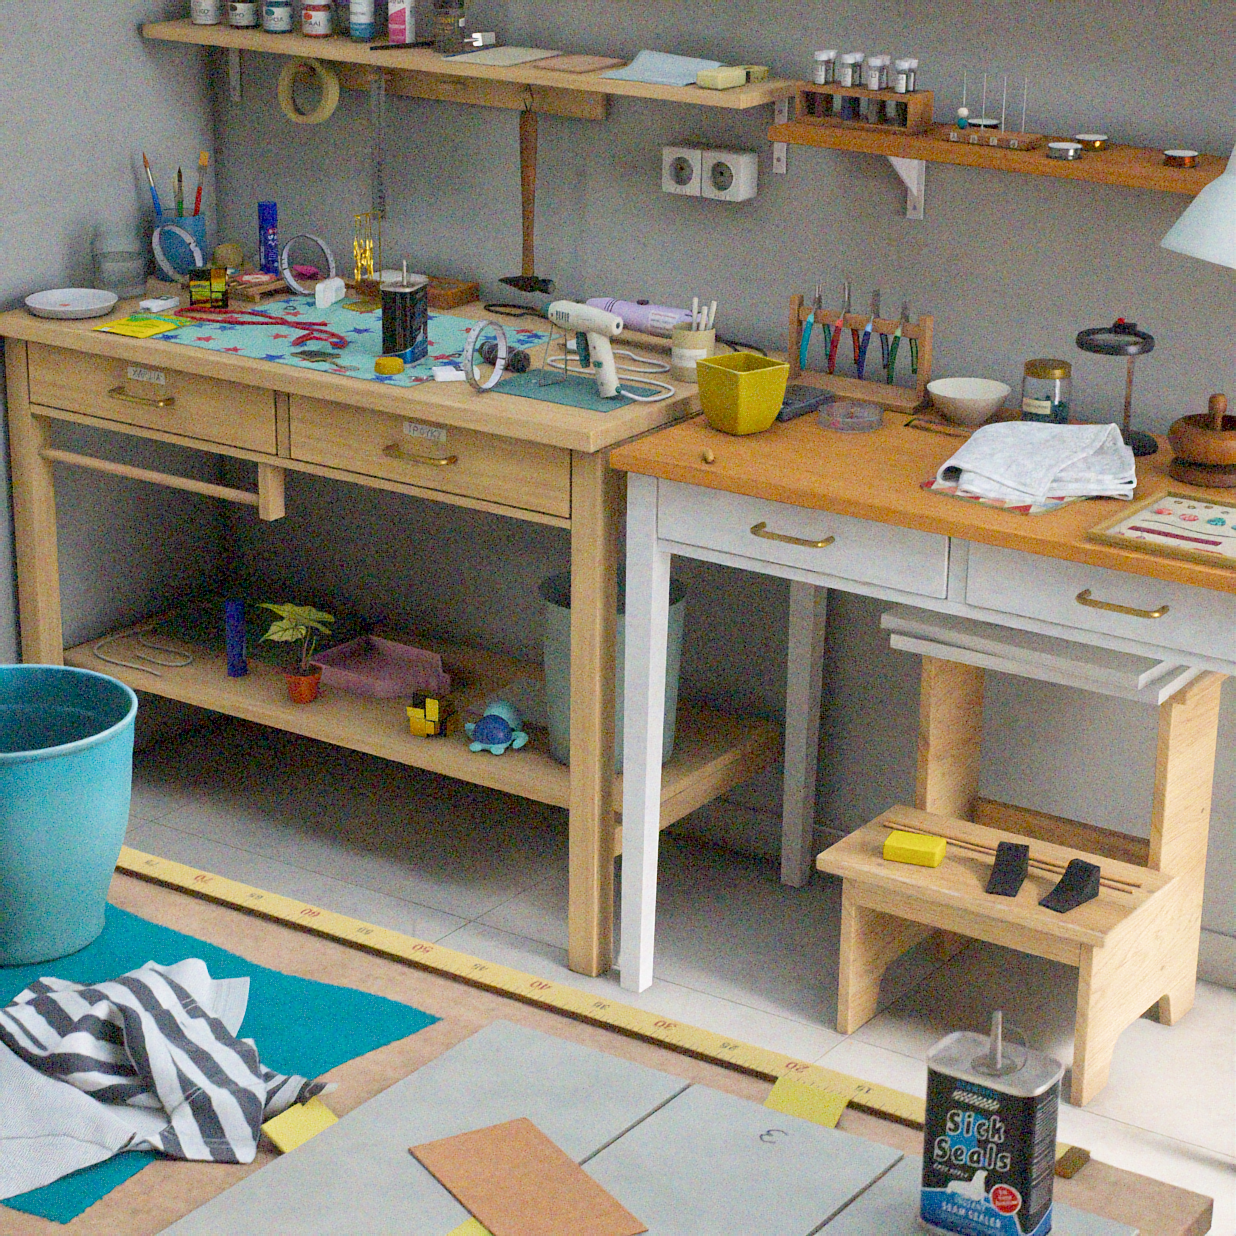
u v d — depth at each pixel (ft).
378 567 14.998
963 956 13.067
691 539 11.888
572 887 12.739
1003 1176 5.396
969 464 11.396
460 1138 5.822
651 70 12.906
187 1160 5.768
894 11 12.491
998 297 12.575
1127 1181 5.737
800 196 12.997
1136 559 10.692
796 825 13.653
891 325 12.565
